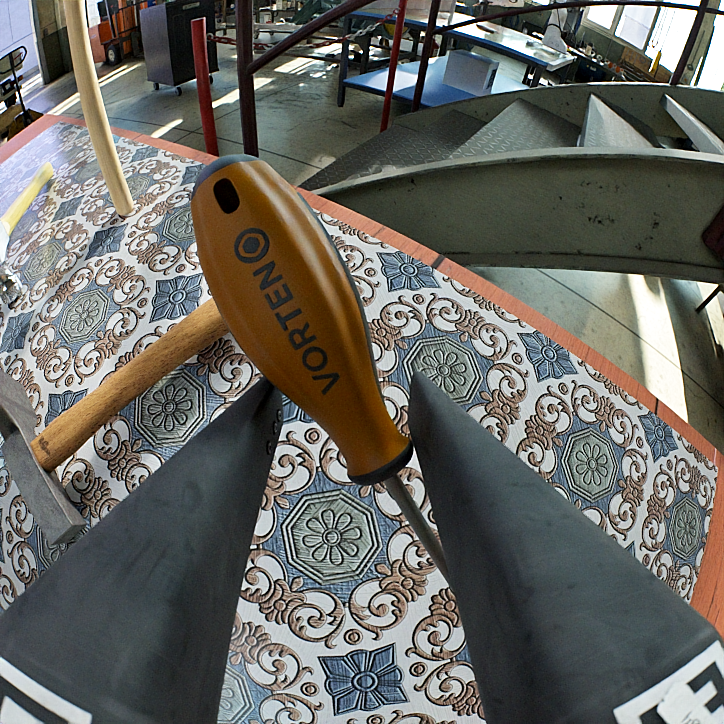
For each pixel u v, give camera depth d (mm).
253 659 154
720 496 223
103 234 307
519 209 684
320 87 2460
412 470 226
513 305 305
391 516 210
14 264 280
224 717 128
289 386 87
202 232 82
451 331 282
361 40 2323
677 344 1438
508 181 650
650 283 1645
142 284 278
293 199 83
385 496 216
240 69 663
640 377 1299
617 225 571
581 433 248
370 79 2080
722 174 342
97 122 219
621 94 966
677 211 461
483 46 1412
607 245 616
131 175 364
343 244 318
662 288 1647
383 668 160
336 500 212
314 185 1349
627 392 273
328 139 1937
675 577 185
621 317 1461
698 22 436
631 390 275
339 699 146
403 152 1187
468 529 52
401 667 160
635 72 3899
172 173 365
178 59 2024
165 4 1484
